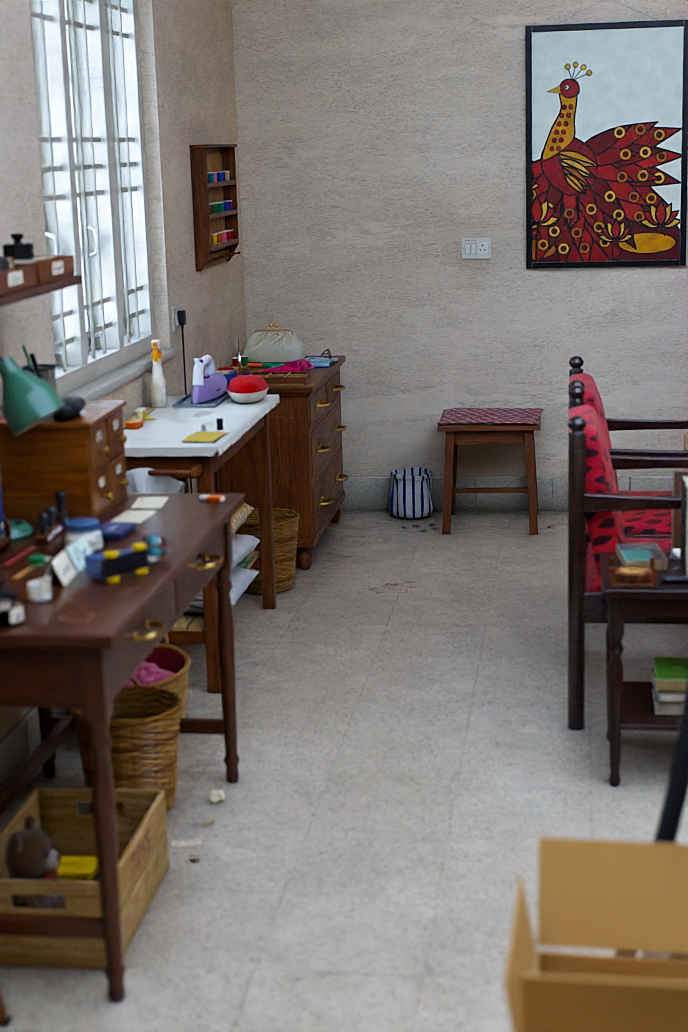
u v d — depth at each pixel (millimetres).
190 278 6040
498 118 6710
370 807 3951
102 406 3898
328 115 6804
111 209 5180
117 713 4060
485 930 3317
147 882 3450
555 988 1872
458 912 3398
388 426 7072
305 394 5997
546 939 2231
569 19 6582
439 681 4861
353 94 6770
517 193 6769
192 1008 3049
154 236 5657
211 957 3240
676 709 4044
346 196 6870
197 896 3507
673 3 6513
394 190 6836
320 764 4235
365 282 6942
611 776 4031
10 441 3700
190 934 3338
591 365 6889
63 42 4687
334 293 6972
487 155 6750
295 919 3389
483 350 6939
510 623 5424
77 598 3109
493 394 6976
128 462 4700
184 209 5944
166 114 5677
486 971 3153
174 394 5803
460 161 6771
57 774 4221
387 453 7101
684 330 6802
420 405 7031
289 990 3104
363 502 7154
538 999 1884
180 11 5874
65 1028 2993
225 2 6633
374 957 3220
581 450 4248
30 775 3837
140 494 4037
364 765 4220
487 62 6665
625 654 5062
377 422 7075
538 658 5049
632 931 2213
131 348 5419
